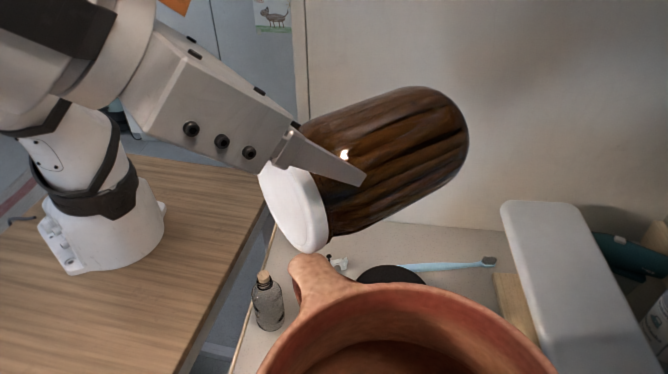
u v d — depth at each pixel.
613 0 0.486
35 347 0.578
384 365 0.458
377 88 0.589
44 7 0.136
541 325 0.462
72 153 0.556
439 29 0.529
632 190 0.649
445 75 0.566
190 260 0.694
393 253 0.691
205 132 0.175
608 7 0.491
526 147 0.622
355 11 0.527
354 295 0.310
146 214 0.698
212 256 0.700
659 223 0.673
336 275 0.321
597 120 0.582
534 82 0.558
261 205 0.795
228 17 1.932
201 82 0.163
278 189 0.310
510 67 0.549
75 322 0.607
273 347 0.277
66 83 0.169
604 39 0.514
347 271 0.664
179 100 0.161
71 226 0.630
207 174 0.864
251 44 2.002
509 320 0.584
